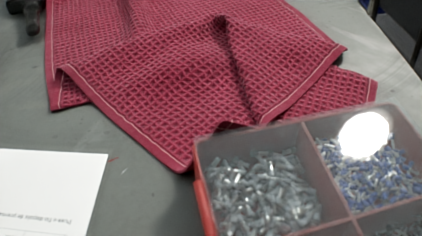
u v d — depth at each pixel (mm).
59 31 469
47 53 434
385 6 1014
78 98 369
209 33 437
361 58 413
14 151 325
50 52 435
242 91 373
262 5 499
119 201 288
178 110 356
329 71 383
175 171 303
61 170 309
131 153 323
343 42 437
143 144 327
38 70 414
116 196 291
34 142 334
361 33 451
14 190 294
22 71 414
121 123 346
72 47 440
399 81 383
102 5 513
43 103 373
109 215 279
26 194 291
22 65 423
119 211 281
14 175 305
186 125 342
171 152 319
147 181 301
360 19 475
